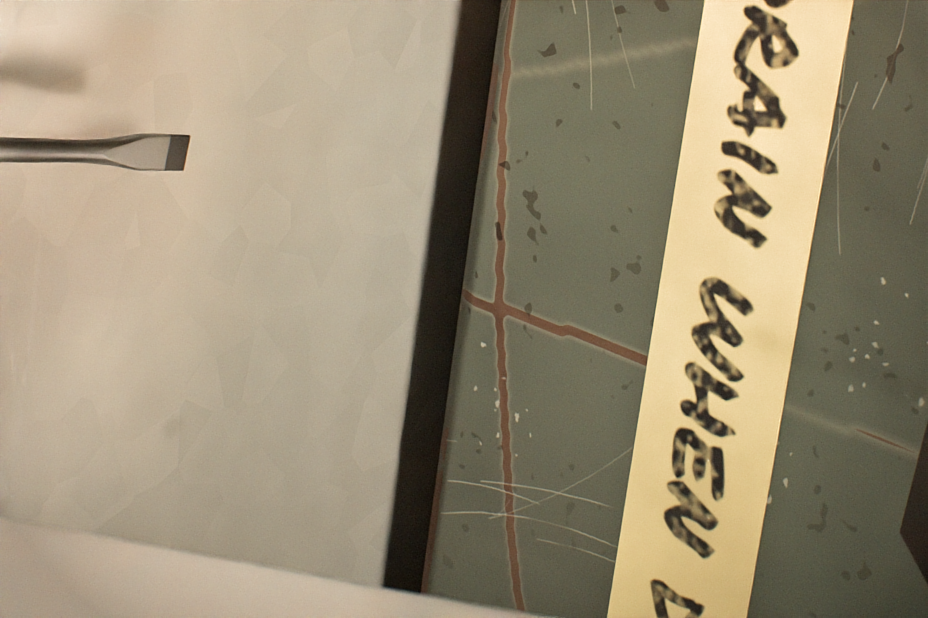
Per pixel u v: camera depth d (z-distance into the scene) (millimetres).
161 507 351
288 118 351
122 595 53
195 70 333
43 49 310
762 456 335
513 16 358
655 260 345
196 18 331
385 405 387
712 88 335
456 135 384
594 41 348
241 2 337
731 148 333
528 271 361
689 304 341
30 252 318
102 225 327
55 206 319
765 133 330
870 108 319
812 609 334
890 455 323
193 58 332
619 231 349
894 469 323
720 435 339
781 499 335
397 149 373
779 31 326
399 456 394
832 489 329
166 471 350
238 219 348
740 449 338
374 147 368
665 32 340
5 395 321
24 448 326
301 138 354
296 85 351
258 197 350
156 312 340
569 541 361
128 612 52
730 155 333
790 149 327
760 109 330
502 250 364
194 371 349
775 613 338
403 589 405
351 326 375
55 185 318
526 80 358
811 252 328
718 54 333
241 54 340
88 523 340
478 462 371
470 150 388
